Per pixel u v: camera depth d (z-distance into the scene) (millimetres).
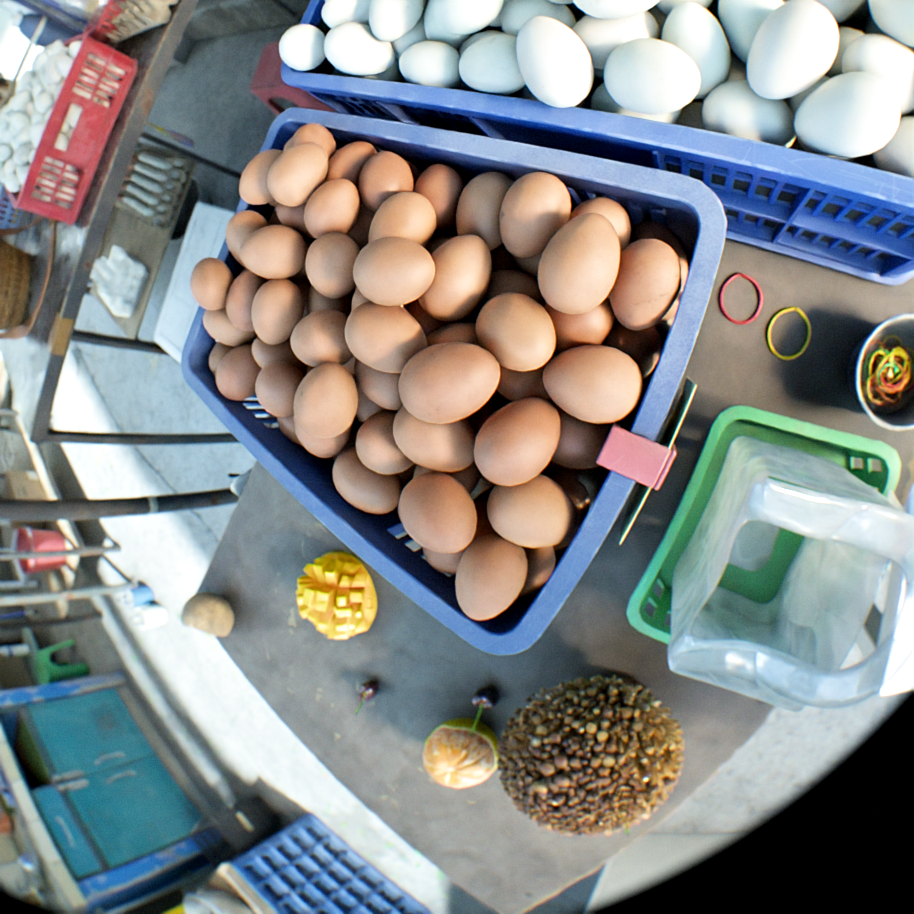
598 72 304
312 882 451
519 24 310
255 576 504
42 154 912
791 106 203
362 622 379
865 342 187
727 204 258
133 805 806
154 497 926
